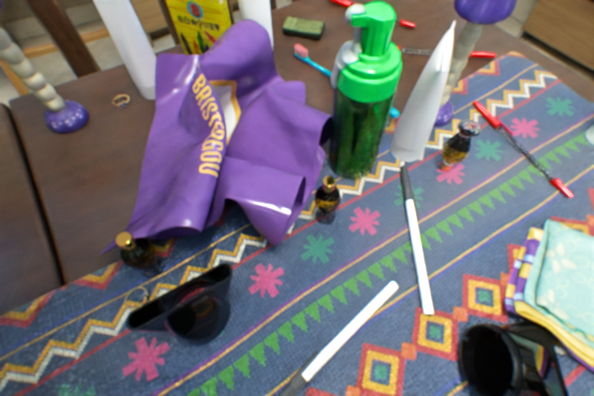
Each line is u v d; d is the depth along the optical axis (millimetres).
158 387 276
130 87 452
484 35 499
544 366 253
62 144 404
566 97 431
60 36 513
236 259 328
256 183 286
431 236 339
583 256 319
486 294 311
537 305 290
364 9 238
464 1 299
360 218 350
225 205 357
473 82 447
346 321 299
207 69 345
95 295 312
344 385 275
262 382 276
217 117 326
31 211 360
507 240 337
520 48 483
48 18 495
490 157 388
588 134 397
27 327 300
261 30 391
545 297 293
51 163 390
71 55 534
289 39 502
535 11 1545
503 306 305
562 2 1456
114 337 295
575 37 1470
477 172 378
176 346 290
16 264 331
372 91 269
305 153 348
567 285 306
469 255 329
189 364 284
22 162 393
